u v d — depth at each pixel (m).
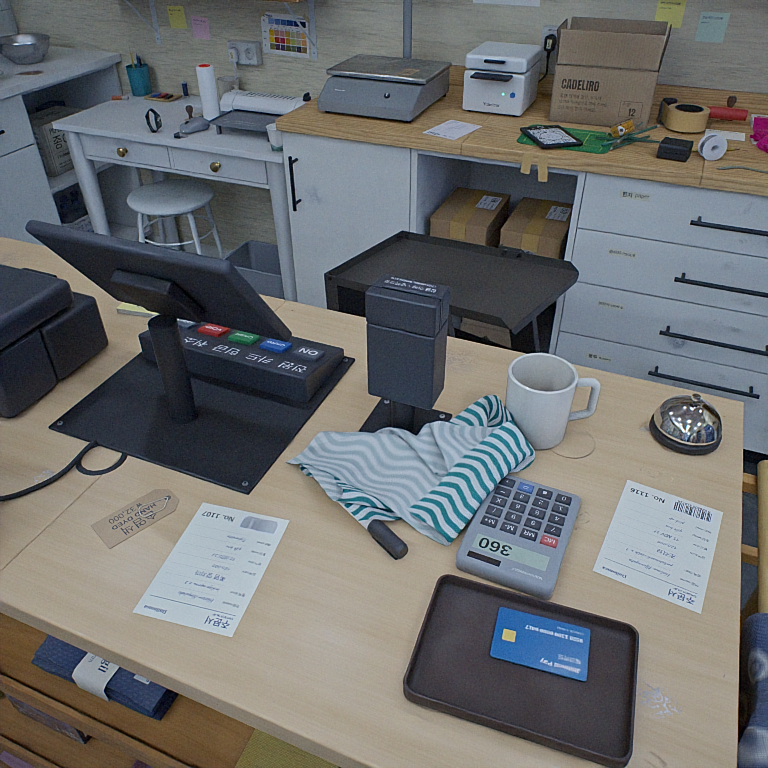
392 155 1.945
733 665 0.621
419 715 0.586
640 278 1.861
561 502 0.760
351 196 2.072
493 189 2.453
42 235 0.752
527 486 0.778
